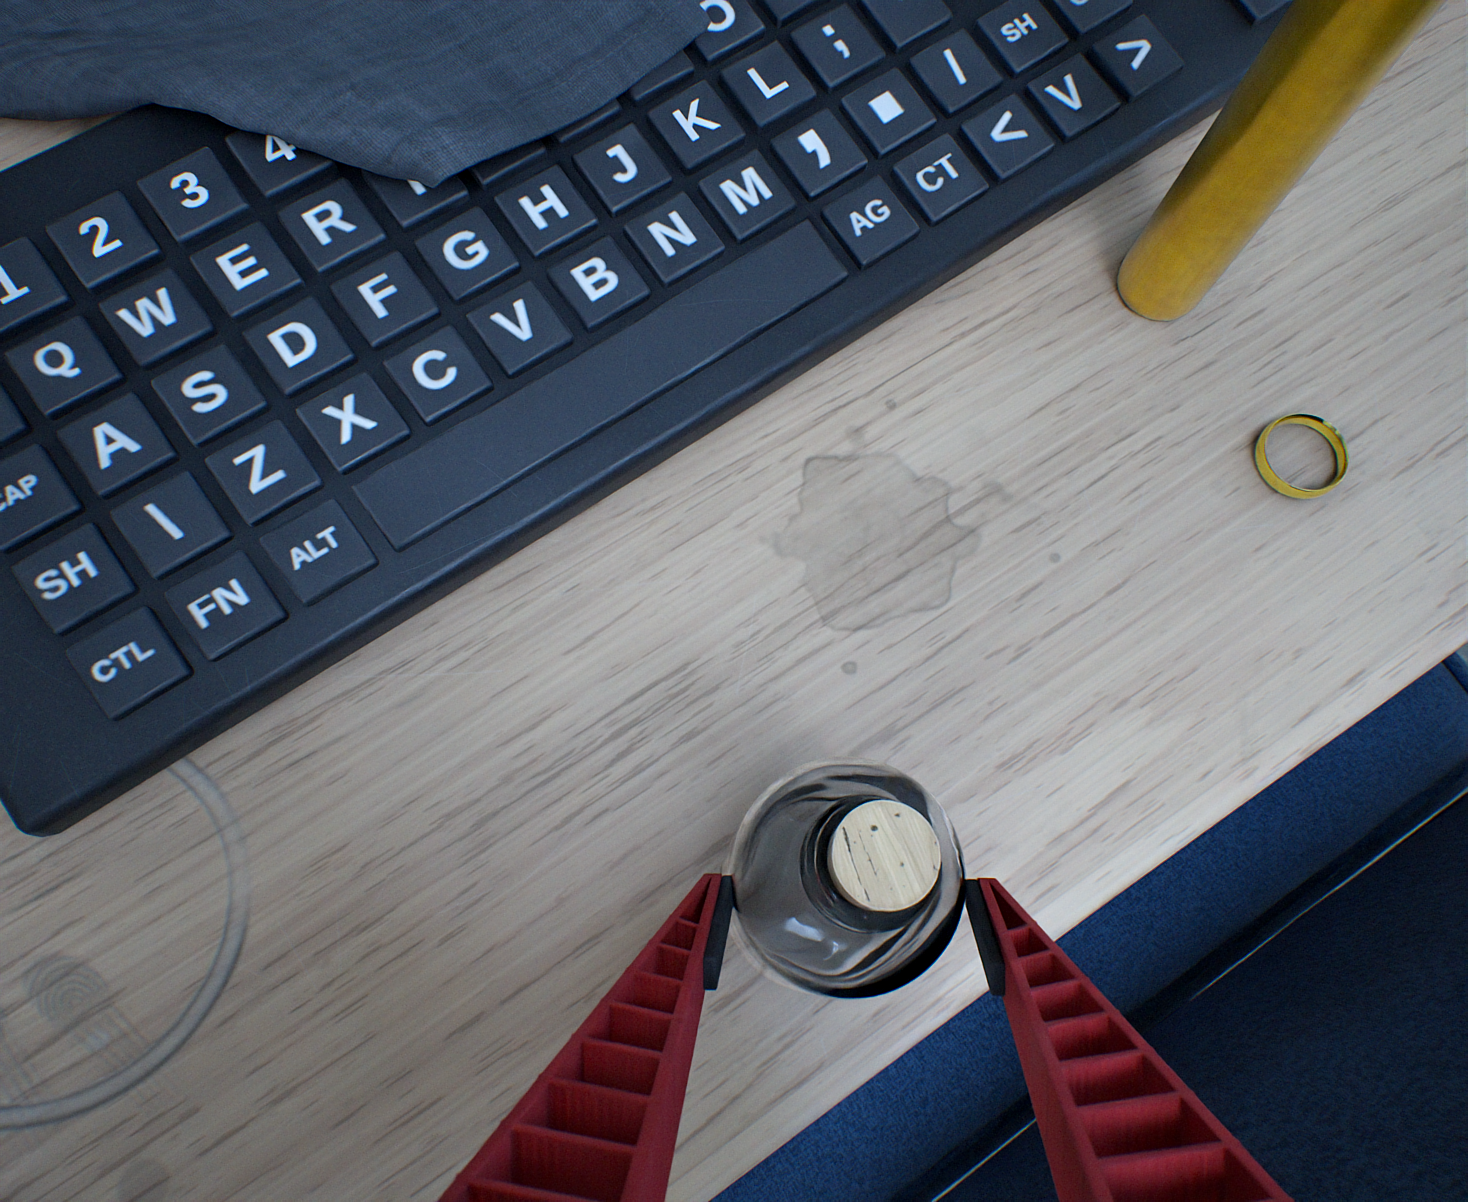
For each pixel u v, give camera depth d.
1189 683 0.287
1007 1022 0.529
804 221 0.296
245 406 0.270
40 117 0.298
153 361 0.271
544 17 0.299
